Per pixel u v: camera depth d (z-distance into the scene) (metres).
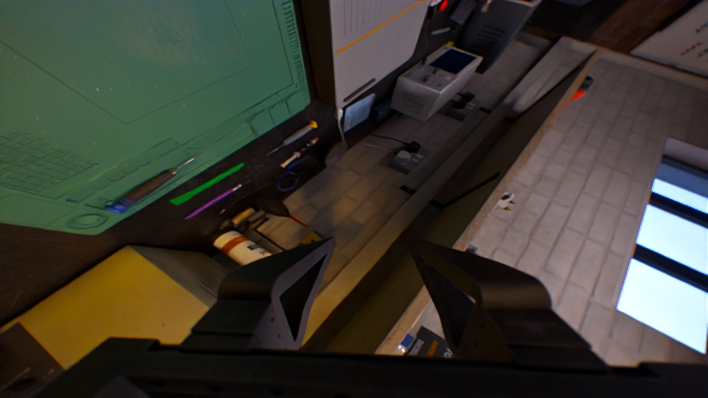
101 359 0.053
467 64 0.682
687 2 0.940
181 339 0.282
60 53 0.164
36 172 0.202
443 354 0.433
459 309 0.090
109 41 0.178
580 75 0.598
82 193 0.242
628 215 0.731
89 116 0.202
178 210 0.373
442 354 0.433
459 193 0.663
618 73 1.135
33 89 0.167
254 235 0.640
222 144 0.338
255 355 0.054
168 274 0.321
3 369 0.260
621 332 0.564
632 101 1.027
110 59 0.186
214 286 0.376
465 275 0.070
